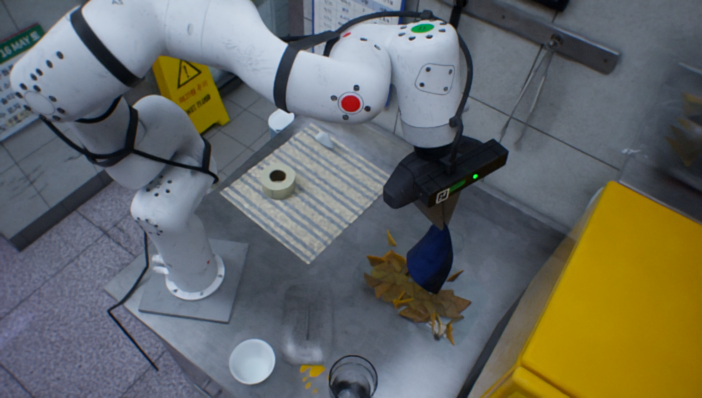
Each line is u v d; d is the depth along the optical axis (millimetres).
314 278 1083
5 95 1652
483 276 1111
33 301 1949
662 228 594
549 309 523
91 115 656
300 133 1331
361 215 1189
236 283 1051
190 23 518
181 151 841
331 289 1070
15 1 1550
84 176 2160
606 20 757
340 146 1312
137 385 1786
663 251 575
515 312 809
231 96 2706
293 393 938
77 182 2144
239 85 2760
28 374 1784
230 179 1230
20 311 1921
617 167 918
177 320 1008
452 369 983
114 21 474
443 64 520
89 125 660
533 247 1165
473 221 1199
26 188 1941
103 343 1868
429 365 985
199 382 1361
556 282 564
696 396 476
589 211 647
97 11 474
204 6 518
